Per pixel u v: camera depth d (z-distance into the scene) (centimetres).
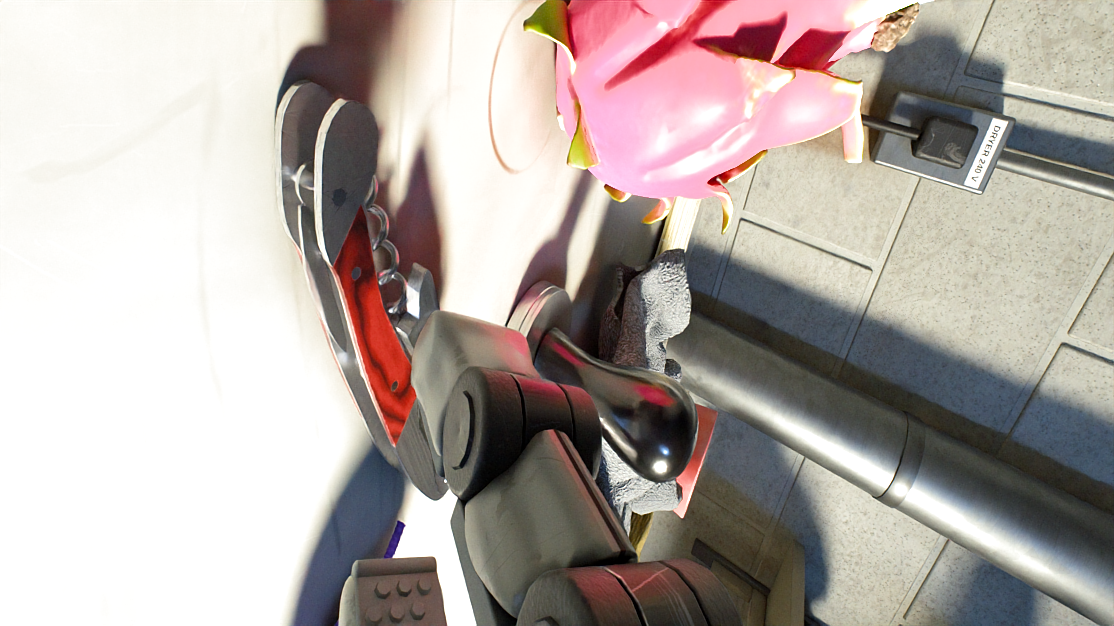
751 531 80.6
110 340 7.9
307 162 9.2
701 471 83.3
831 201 65.0
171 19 7.4
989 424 60.6
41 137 6.5
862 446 59.0
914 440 57.3
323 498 13.7
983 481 54.3
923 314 62.0
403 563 9.1
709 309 77.2
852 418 60.0
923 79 57.4
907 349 63.7
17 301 6.8
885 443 58.2
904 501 58.0
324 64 9.9
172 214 8.2
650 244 41.0
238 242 9.4
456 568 23.9
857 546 72.0
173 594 10.3
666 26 13.5
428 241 14.5
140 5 7.1
